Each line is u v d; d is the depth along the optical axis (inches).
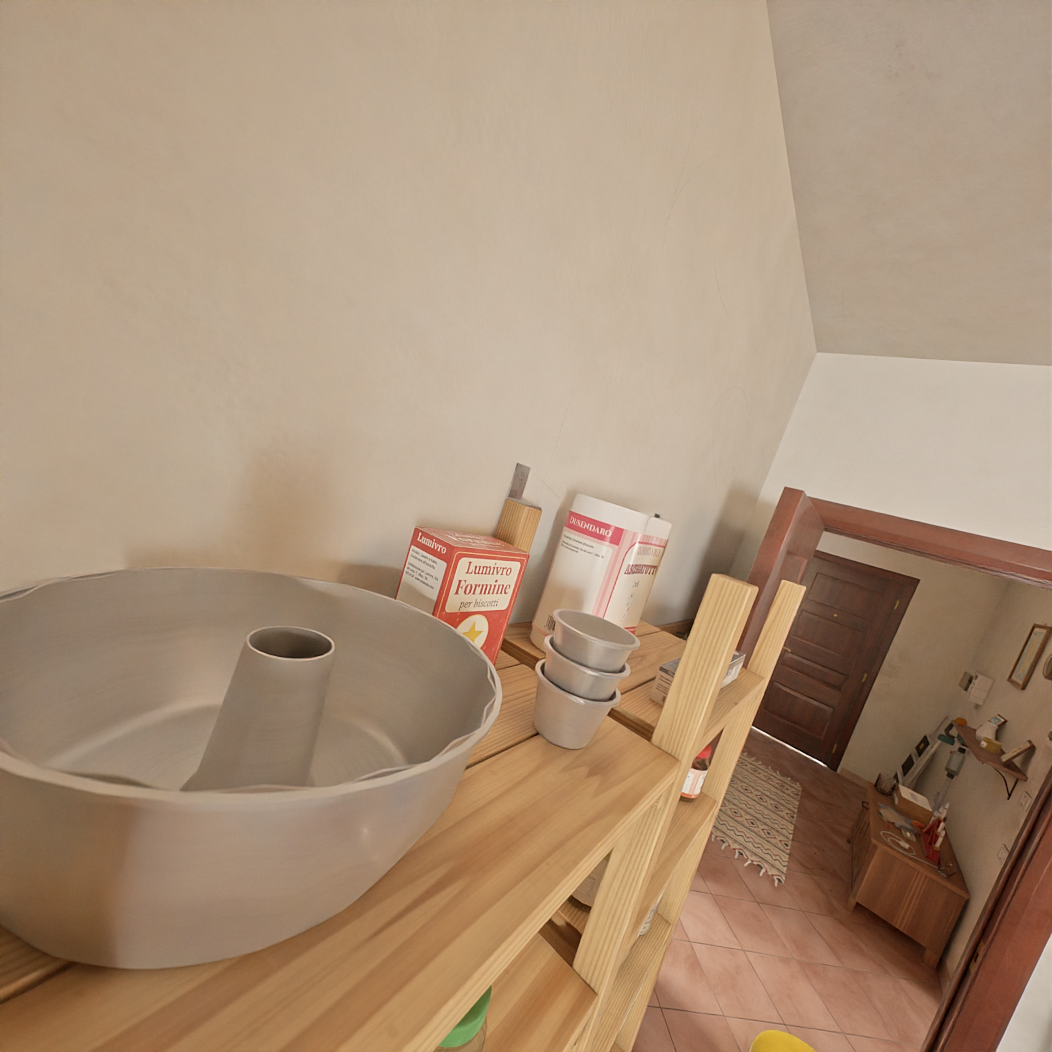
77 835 6.10
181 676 12.83
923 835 125.69
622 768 16.92
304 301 14.63
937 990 105.91
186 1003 7.23
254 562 15.97
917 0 27.19
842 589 203.40
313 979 7.94
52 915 6.51
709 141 29.33
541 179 20.23
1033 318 49.59
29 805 5.91
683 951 92.68
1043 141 32.51
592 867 12.94
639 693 24.51
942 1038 59.07
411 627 14.81
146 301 12.01
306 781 11.10
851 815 168.31
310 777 11.49
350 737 13.78
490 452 23.05
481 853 11.32
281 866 6.88
